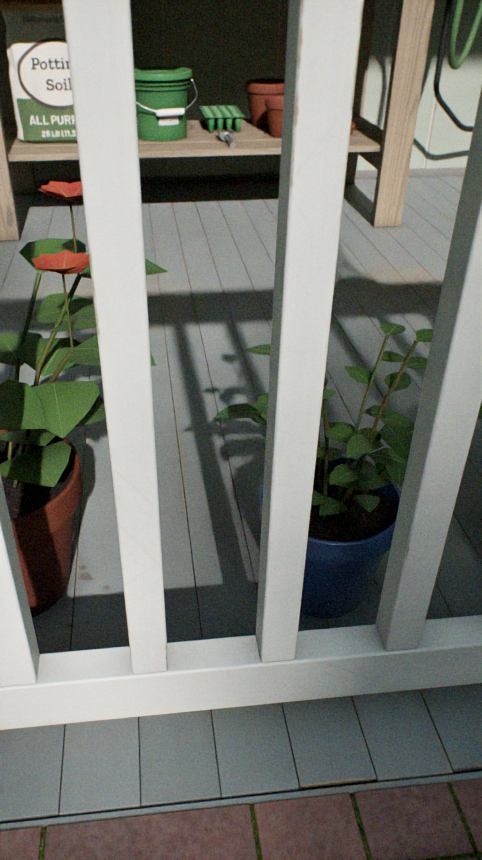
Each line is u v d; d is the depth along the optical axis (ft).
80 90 1.218
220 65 8.100
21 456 2.628
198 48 7.963
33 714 2.188
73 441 4.067
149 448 1.666
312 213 1.385
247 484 3.729
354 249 6.770
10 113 7.877
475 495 3.647
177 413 4.319
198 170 8.724
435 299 5.761
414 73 6.516
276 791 2.359
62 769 2.418
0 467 2.538
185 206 7.975
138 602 1.961
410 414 4.300
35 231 7.247
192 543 3.353
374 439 2.266
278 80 7.767
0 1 6.394
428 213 7.730
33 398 2.294
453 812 2.283
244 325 5.360
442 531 1.931
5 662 2.043
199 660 2.186
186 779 2.385
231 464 3.878
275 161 8.762
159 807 2.308
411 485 1.895
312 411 1.655
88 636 2.893
